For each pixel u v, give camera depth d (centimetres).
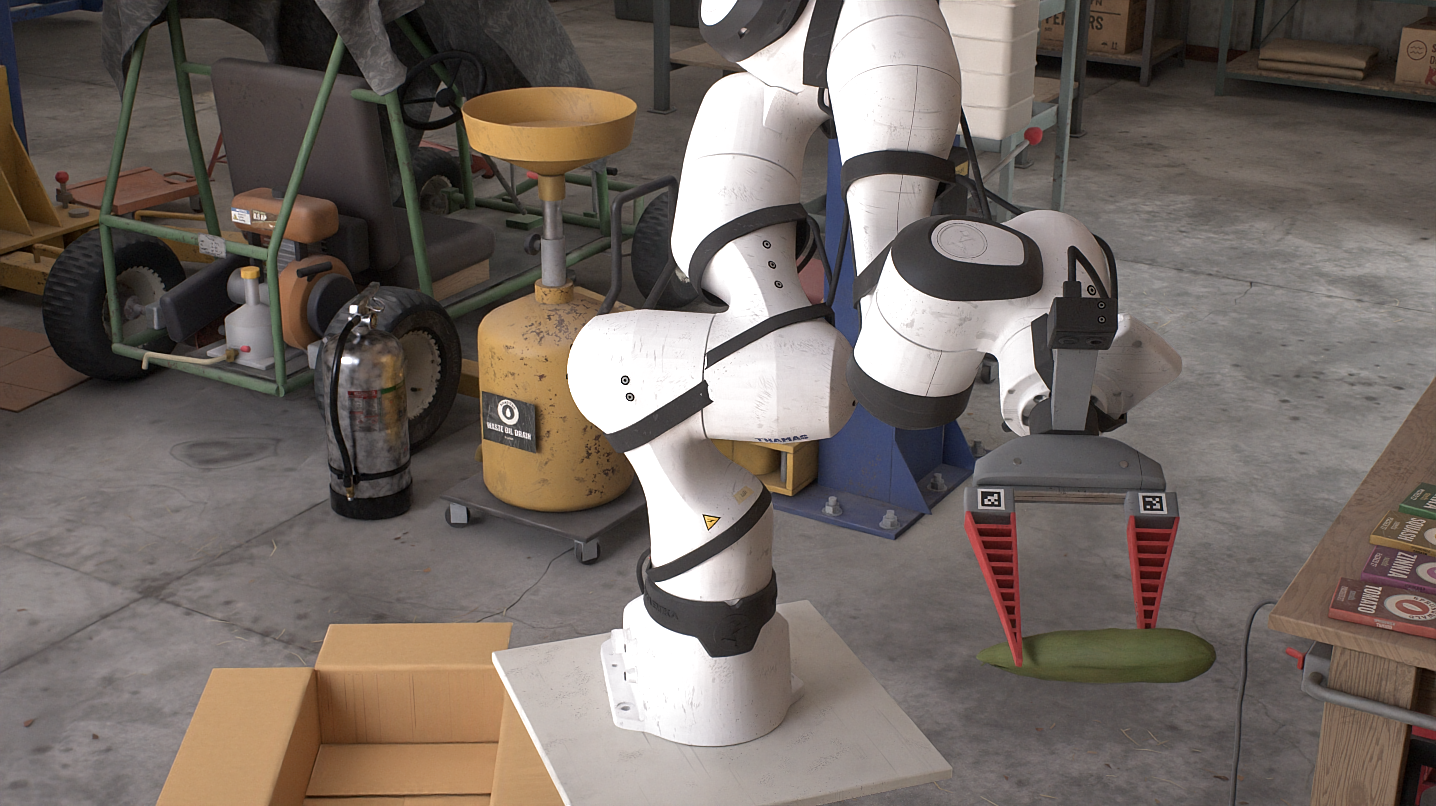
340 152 465.5
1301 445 467.2
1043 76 853.6
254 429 470.6
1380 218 650.0
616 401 164.1
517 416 396.7
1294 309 561.4
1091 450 133.7
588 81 528.1
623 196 373.7
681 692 173.0
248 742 308.1
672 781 168.1
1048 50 853.4
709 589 169.1
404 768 329.0
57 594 389.7
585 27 949.0
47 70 846.7
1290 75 803.8
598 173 550.1
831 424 163.0
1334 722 208.8
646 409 163.6
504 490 406.1
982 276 138.6
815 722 177.4
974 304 139.1
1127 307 561.8
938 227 141.1
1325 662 208.7
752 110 172.2
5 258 554.3
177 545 410.9
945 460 450.2
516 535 416.9
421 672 332.1
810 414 161.9
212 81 477.8
